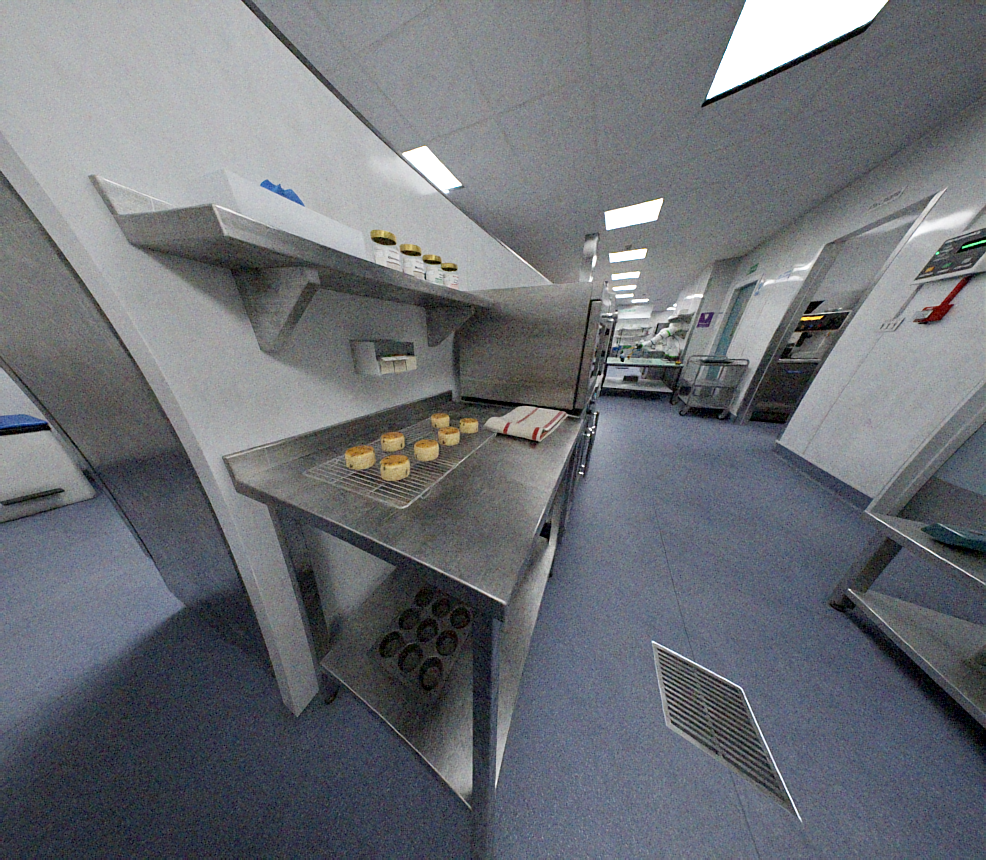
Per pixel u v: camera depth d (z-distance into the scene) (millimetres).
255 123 589
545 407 1267
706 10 1466
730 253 4994
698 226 3713
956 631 1188
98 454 894
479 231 1367
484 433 915
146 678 1061
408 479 616
